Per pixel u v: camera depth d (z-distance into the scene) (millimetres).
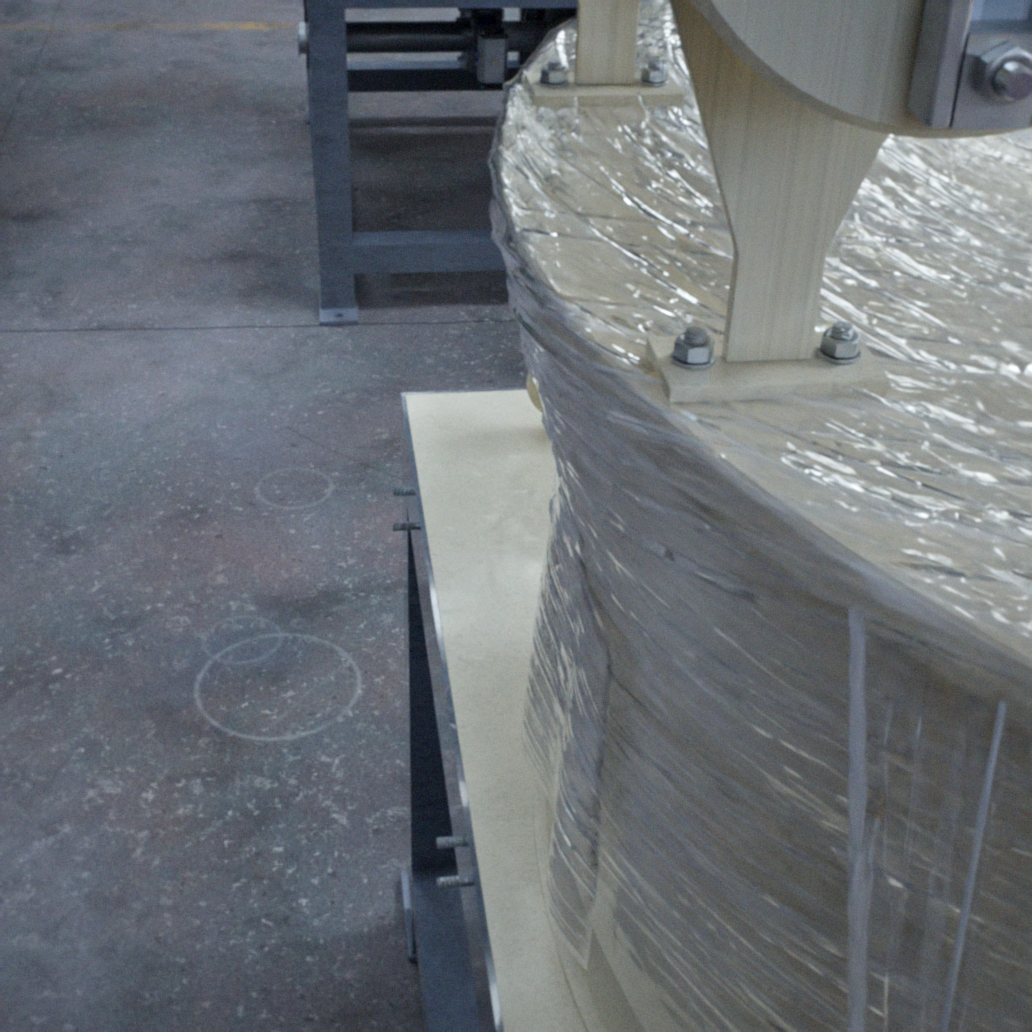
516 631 1420
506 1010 1057
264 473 3338
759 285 658
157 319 3958
